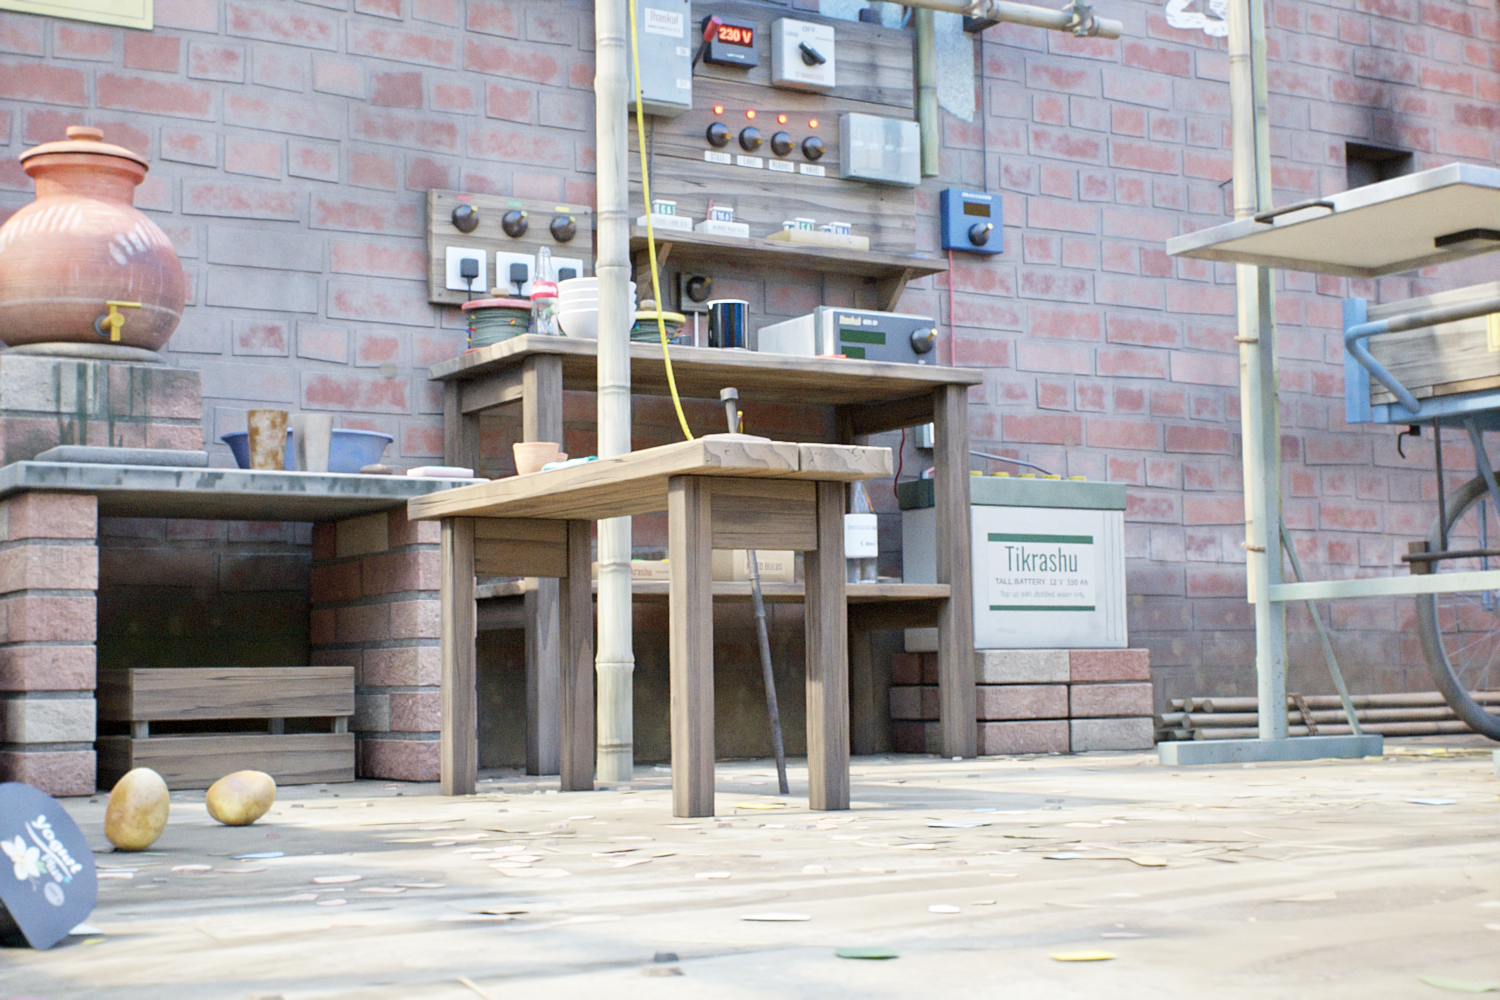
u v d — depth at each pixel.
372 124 4.291
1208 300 5.454
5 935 1.390
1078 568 4.789
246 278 4.128
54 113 3.959
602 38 3.719
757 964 1.261
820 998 1.129
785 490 2.723
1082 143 5.274
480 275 4.345
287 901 1.647
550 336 3.934
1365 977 1.163
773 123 4.743
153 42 4.069
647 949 1.333
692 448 2.584
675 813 2.631
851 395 4.599
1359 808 2.594
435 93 4.369
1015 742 4.546
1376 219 3.769
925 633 4.683
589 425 4.495
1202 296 5.444
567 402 4.469
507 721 4.337
